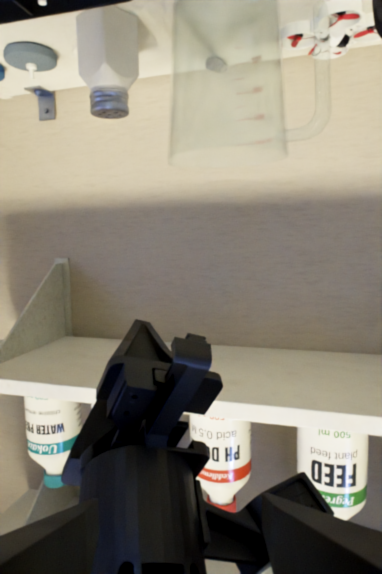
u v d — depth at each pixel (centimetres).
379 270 54.1
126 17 41.5
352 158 53.7
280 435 60.2
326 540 7.4
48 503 64.6
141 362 20.4
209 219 60.0
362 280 54.8
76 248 67.0
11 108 67.8
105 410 26.9
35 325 61.3
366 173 53.4
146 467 19.2
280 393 42.6
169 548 16.8
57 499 66.9
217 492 49.9
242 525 20.3
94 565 16.5
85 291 67.3
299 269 57.1
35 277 69.8
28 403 56.2
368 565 6.2
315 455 44.6
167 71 57.3
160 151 61.2
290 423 39.2
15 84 61.0
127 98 42.9
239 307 60.1
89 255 66.4
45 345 63.2
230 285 60.1
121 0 35.5
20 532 8.2
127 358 20.3
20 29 44.8
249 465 50.8
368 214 53.8
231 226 59.2
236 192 58.5
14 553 7.0
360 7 40.4
